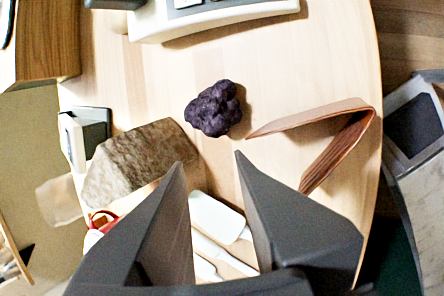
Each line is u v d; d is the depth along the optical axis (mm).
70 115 446
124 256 58
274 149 295
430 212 272
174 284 75
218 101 269
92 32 388
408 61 831
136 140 279
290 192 73
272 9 226
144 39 281
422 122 680
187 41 311
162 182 100
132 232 69
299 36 249
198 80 318
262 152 303
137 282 54
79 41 406
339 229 51
